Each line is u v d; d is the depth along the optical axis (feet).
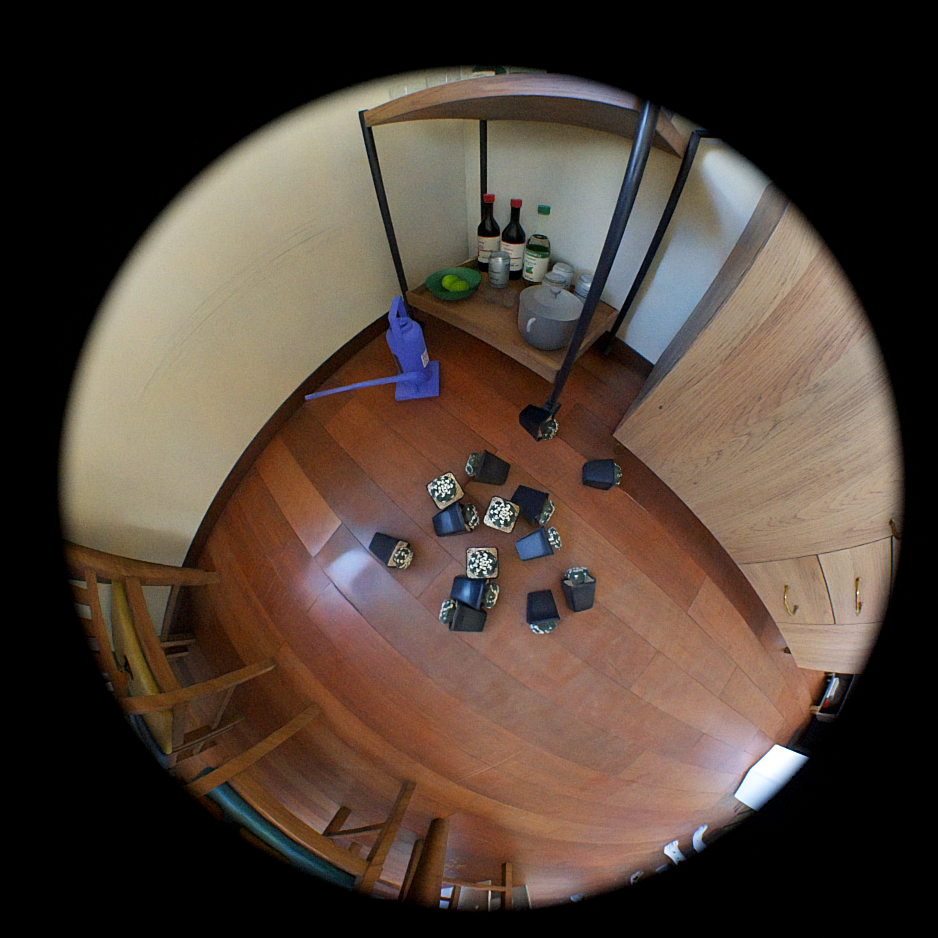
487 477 1.990
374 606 1.904
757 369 0.628
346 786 1.258
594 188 1.010
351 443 2.288
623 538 2.033
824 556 0.596
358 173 0.827
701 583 1.882
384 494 2.154
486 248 1.974
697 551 1.970
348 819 1.002
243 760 0.485
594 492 2.143
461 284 1.963
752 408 0.778
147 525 1.071
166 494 1.260
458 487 1.940
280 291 1.327
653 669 1.685
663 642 1.755
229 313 1.058
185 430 1.254
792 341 0.374
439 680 1.738
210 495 1.859
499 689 1.714
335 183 0.799
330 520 2.094
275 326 1.541
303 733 1.462
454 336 2.628
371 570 1.984
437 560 2.010
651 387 1.391
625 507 2.104
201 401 1.290
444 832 0.949
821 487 0.535
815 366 0.322
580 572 1.777
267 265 1.035
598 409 2.363
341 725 1.550
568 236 1.659
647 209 0.919
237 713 1.323
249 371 1.605
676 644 1.735
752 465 0.969
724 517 1.422
